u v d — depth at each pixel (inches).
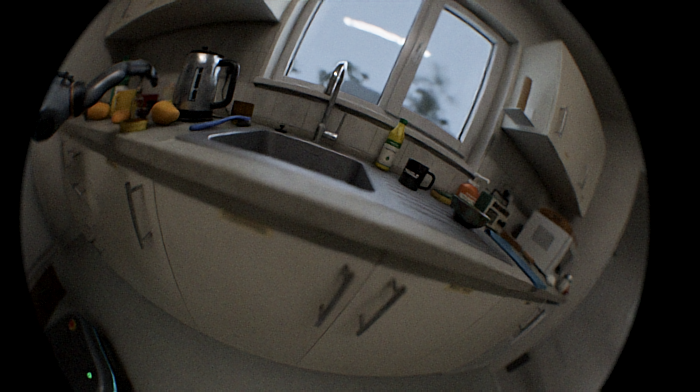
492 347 22.92
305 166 25.43
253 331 17.81
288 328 16.38
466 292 12.79
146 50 14.35
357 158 26.82
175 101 12.54
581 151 11.27
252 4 11.69
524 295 13.94
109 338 10.71
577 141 10.84
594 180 12.33
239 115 17.56
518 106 15.87
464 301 13.49
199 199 9.65
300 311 14.48
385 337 16.59
